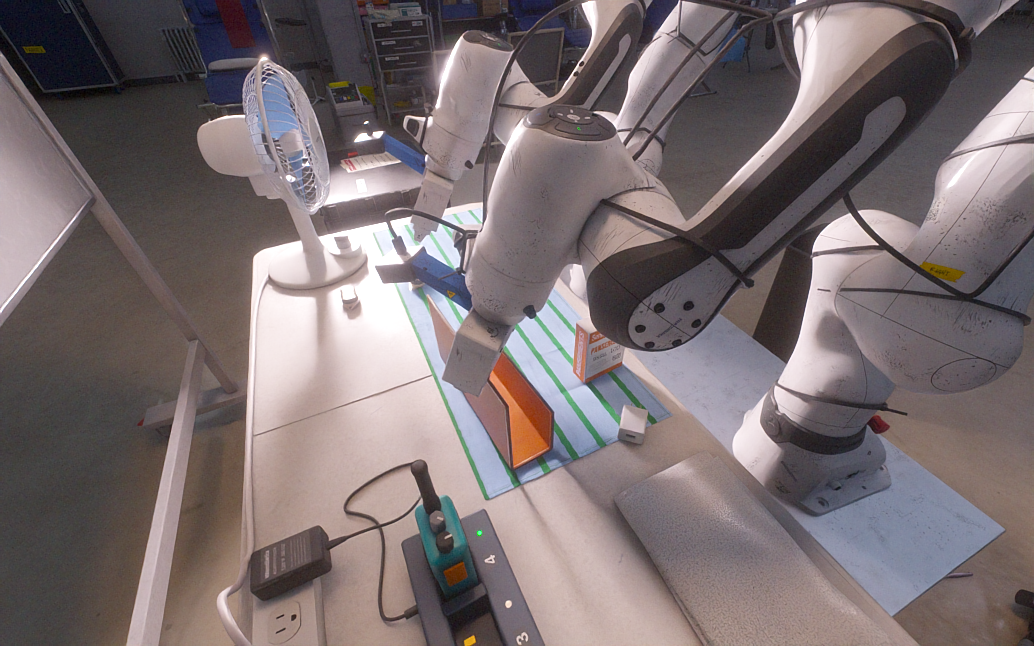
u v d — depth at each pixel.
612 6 0.573
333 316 0.812
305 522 0.507
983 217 0.352
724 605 0.411
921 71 0.226
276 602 0.413
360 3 5.351
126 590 1.127
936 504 0.612
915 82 0.228
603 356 0.641
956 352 0.354
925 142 3.621
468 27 7.151
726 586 0.423
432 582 0.403
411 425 0.611
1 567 1.181
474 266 0.390
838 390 0.502
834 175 0.255
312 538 0.428
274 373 0.699
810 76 0.252
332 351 0.736
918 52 0.222
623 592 0.440
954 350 0.355
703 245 0.270
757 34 9.209
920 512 0.604
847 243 0.476
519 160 0.313
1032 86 0.329
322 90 6.016
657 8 5.068
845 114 0.235
